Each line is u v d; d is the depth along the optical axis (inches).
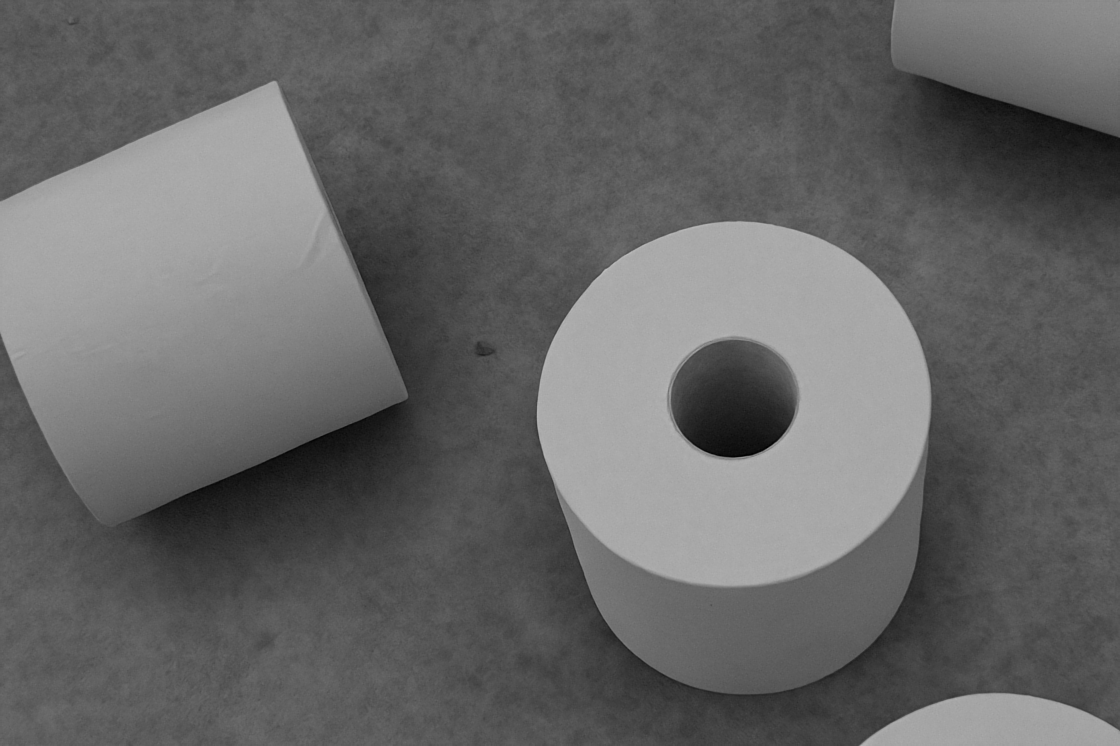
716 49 32.60
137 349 26.87
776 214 31.34
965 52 29.03
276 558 30.09
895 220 31.07
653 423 25.35
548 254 31.51
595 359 25.77
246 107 28.00
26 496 30.94
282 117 27.60
